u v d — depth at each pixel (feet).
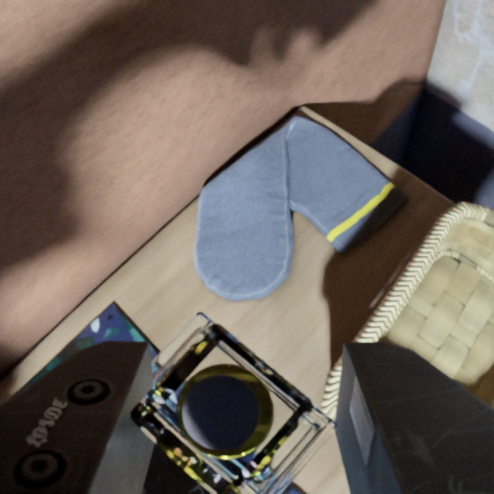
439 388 0.245
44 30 0.699
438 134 2.835
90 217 1.109
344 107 1.880
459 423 0.211
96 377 0.262
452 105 2.553
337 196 1.320
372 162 1.394
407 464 0.185
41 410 0.225
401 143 3.004
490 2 1.841
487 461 0.179
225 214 1.325
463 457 0.184
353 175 1.350
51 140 0.868
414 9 1.800
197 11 0.942
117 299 1.264
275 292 1.222
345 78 1.713
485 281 1.143
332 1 1.302
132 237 1.305
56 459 0.187
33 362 1.192
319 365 1.109
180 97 1.088
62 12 0.703
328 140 1.426
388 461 0.191
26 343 1.205
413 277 0.943
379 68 1.908
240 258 1.258
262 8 1.093
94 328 1.215
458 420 0.213
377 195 1.305
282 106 1.487
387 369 0.271
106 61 0.850
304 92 1.539
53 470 0.178
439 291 1.149
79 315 1.252
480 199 2.933
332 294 1.199
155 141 1.122
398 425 0.215
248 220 1.308
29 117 0.792
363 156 1.409
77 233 1.107
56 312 1.234
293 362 1.121
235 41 1.103
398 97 2.355
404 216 1.287
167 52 0.959
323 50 1.453
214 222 1.323
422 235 1.250
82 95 0.859
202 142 1.278
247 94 1.294
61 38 0.737
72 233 1.092
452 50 2.252
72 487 0.171
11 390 1.154
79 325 1.236
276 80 1.360
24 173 0.863
